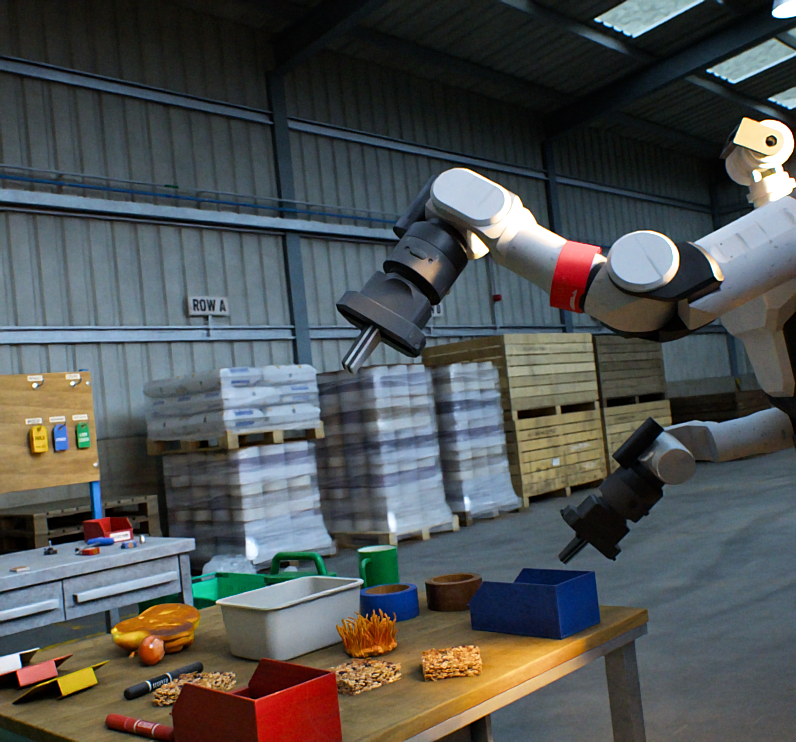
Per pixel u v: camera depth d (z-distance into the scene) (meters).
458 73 12.306
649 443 1.550
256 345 9.679
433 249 1.128
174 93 9.250
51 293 8.091
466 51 11.649
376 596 1.572
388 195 11.420
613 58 12.702
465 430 9.043
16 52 8.117
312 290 10.373
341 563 7.350
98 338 8.368
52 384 3.460
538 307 13.548
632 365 12.579
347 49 11.006
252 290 9.717
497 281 12.927
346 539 8.191
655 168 16.732
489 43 11.616
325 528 8.526
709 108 15.418
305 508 7.646
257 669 1.110
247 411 7.284
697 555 6.103
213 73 9.640
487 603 1.434
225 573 3.879
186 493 7.784
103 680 1.385
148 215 8.731
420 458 8.324
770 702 3.225
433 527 8.996
